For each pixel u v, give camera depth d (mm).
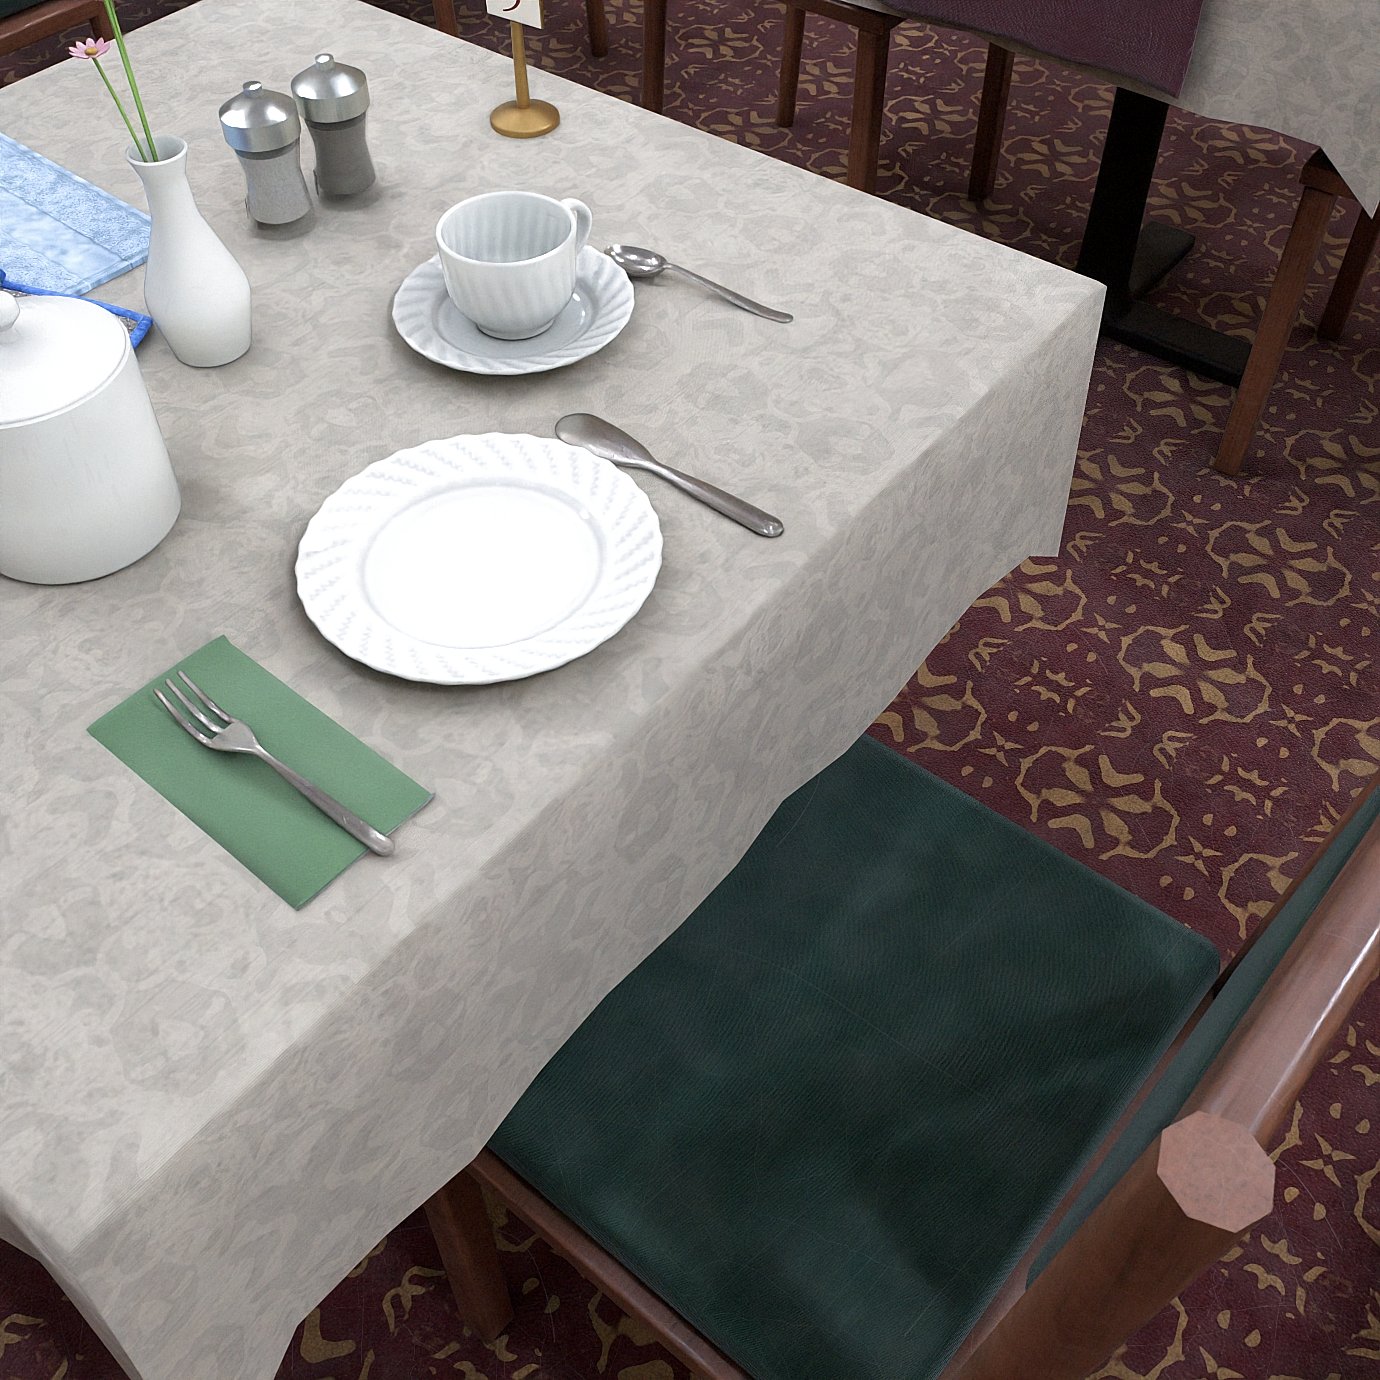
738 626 762
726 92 2722
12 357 720
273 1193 644
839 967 942
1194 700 1723
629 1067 897
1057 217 2426
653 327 935
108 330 747
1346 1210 1319
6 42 1923
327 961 628
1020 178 2510
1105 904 972
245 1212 632
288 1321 710
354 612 747
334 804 673
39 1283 1286
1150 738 1685
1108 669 1756
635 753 729
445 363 879
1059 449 1035
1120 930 959
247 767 696
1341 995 459
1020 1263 851
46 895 652
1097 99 2693
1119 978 935
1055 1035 909
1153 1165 414
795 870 992
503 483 820
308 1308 721
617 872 774
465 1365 1237
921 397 884
